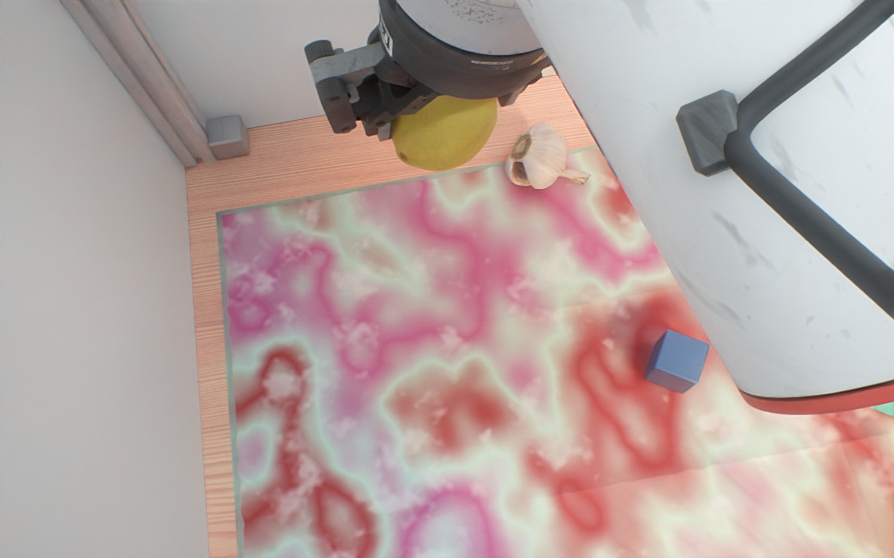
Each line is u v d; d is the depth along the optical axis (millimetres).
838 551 524
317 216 632
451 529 540
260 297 609
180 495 507
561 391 571
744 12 115
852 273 94
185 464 526
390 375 581
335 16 551
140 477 449
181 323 571
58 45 443
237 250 624
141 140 556
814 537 528
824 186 116
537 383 574
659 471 548
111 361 437
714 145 114
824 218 99
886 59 110
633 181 146
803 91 114
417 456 559
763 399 143
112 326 447
